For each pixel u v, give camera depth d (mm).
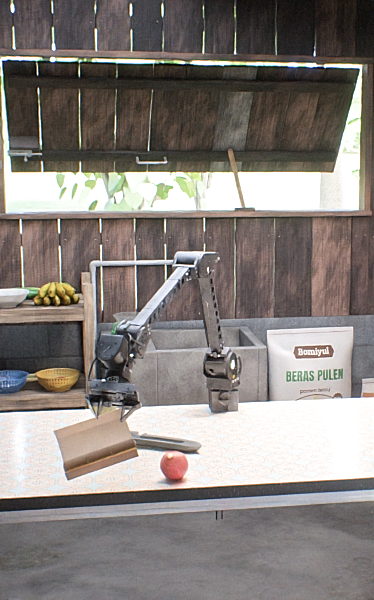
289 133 5029
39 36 4360
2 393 4271
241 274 4739
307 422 2932
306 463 2563
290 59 4601
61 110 4695
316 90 4803
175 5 4456
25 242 4505
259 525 4185
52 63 4478
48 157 4887
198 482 2416
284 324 4827
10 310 4151
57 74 4528
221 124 4914
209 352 2993
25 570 3736
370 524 4205
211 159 5061
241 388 4315
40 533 4085
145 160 4999
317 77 4769
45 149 4872
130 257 4615
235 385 3044
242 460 2583
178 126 4882
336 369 4705
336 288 4850
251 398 4332
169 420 2942
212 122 4895
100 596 3530
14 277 4522
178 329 4691
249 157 5090
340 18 4620
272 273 4770
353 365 4939
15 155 4764
